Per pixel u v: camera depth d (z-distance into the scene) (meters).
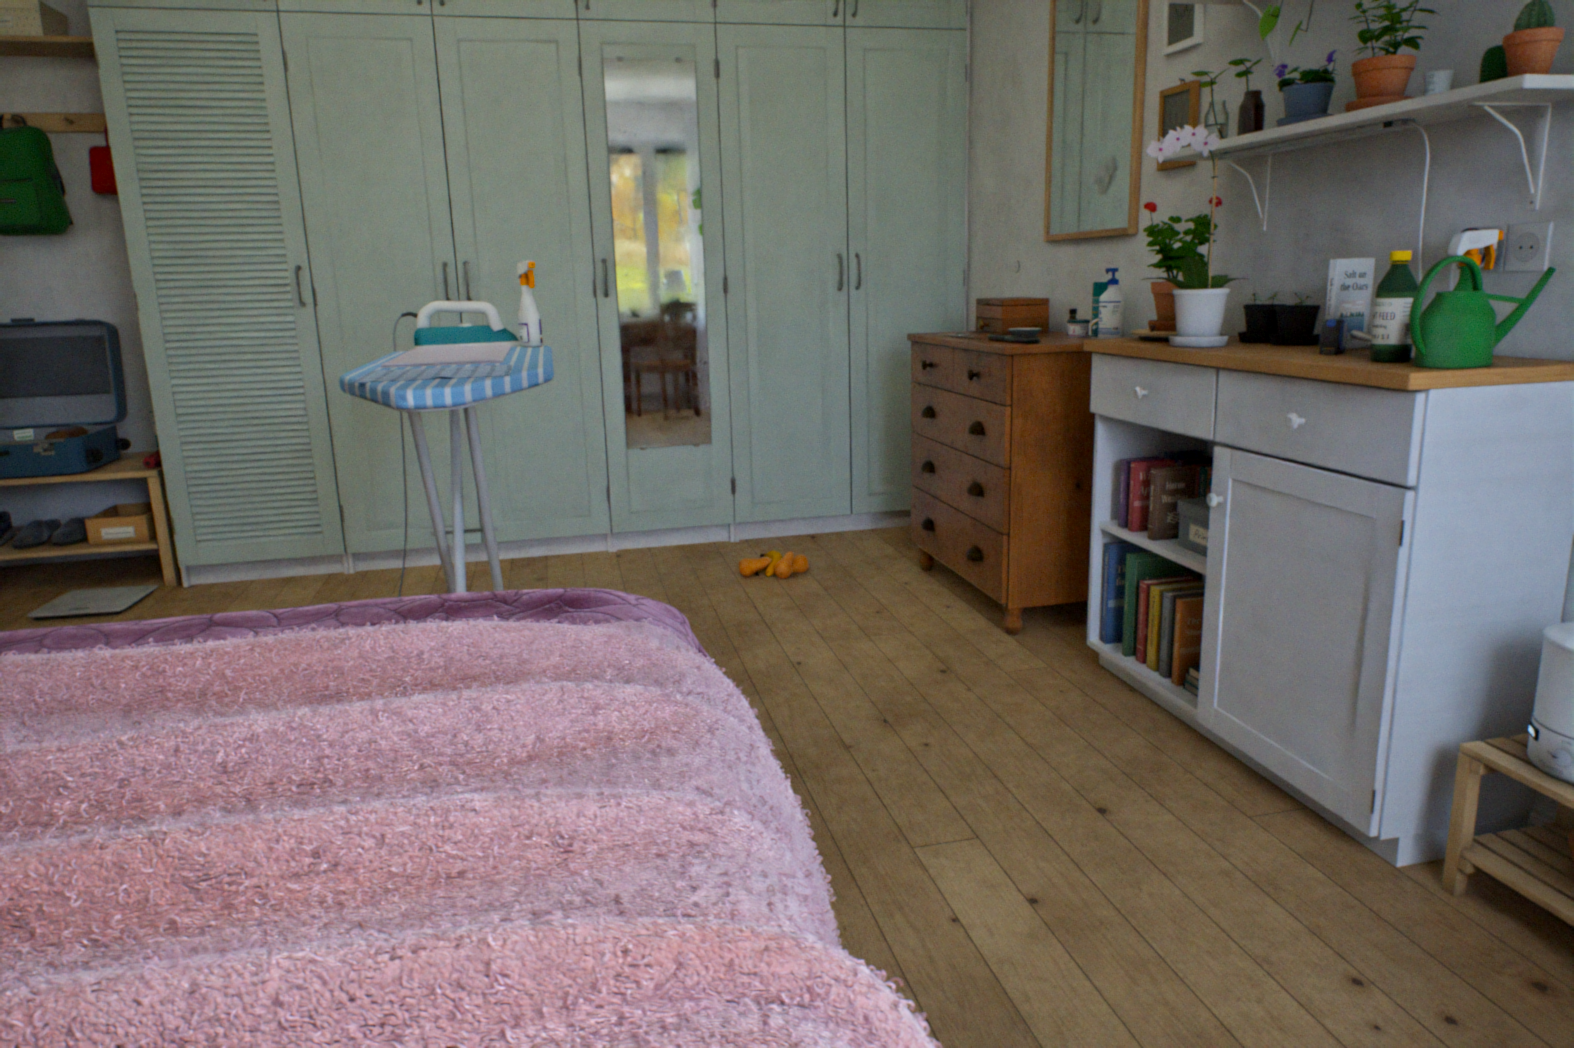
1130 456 2.723
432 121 3.683
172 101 3.499
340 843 0.666
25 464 3.653
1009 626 3.077
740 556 4.057
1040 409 2.942
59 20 3.815
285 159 3.604
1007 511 2.987
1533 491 1.748
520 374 1.973
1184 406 2.277
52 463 3.673
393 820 0.681
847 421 4.264
